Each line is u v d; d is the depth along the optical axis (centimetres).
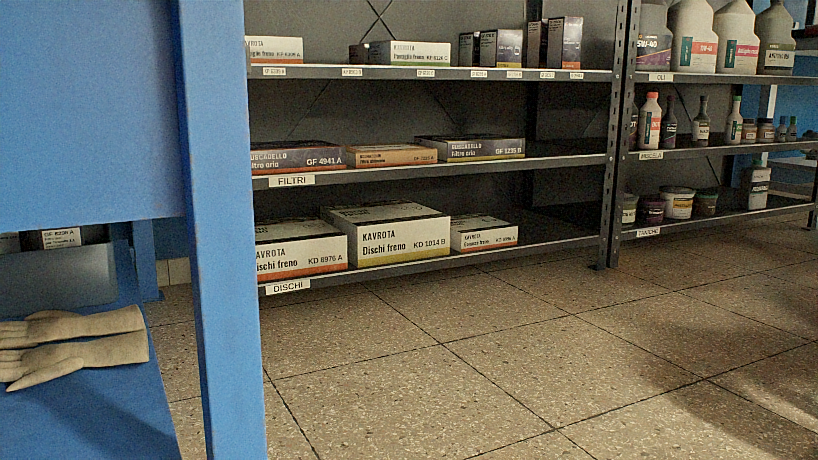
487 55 167.7
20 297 106.1
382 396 116.8
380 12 190.0
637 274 192.0
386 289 176.7
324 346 138.6
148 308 160.3
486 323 152.5
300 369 127.4
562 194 241.1
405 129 202.7
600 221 211.4
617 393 118.4
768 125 227.9
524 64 219.1
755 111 290.6
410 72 150.3
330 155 147.5
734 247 224.3
